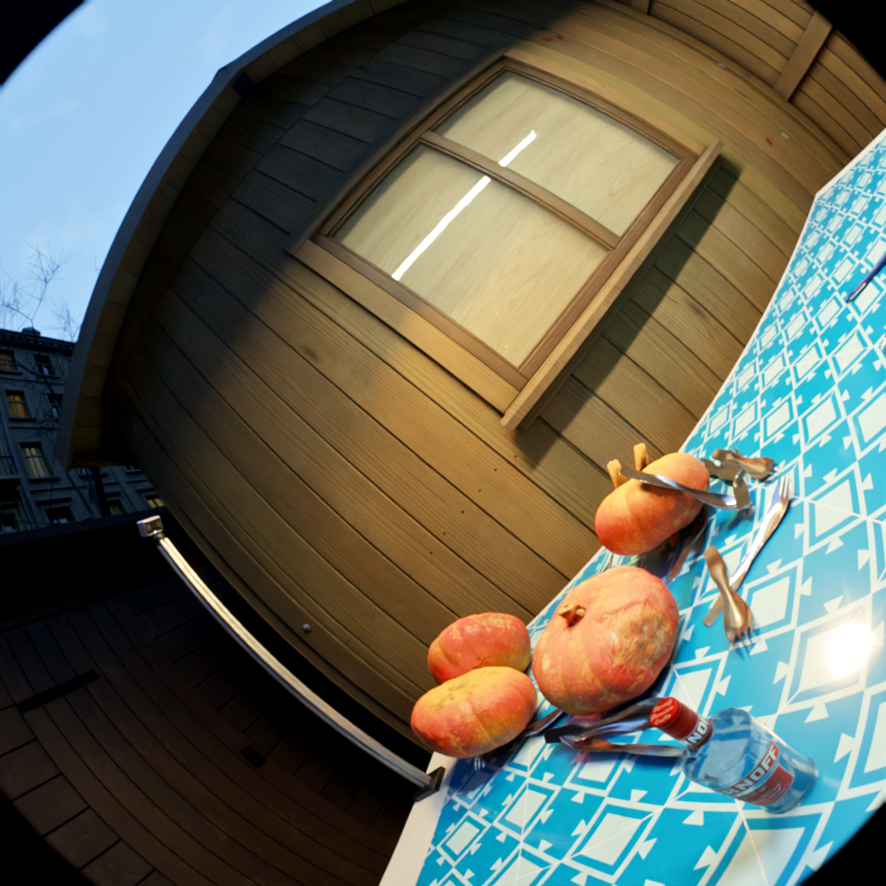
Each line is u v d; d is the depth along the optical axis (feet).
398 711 3.160
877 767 0.170
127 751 2.569
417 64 3.168
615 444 2.902
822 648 0.557
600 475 2.925
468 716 1.413
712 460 1.906
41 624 2.858
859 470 0.760
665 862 0.420
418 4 3.171
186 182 3.674
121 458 4.294
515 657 1.963
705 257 2.738
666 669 1.100
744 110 2.527
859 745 0.259
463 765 1.670
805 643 0.625
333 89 3.334
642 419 2.869
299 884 2.316
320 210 3.264
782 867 0.166
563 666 1.169
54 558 3.850
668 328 2.823
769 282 2.622
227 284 3.488
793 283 1.973
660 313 2.832
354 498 3.247
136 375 3.726
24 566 3.218
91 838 1.118
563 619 1.379
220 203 3.545
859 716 0.314
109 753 2.336
